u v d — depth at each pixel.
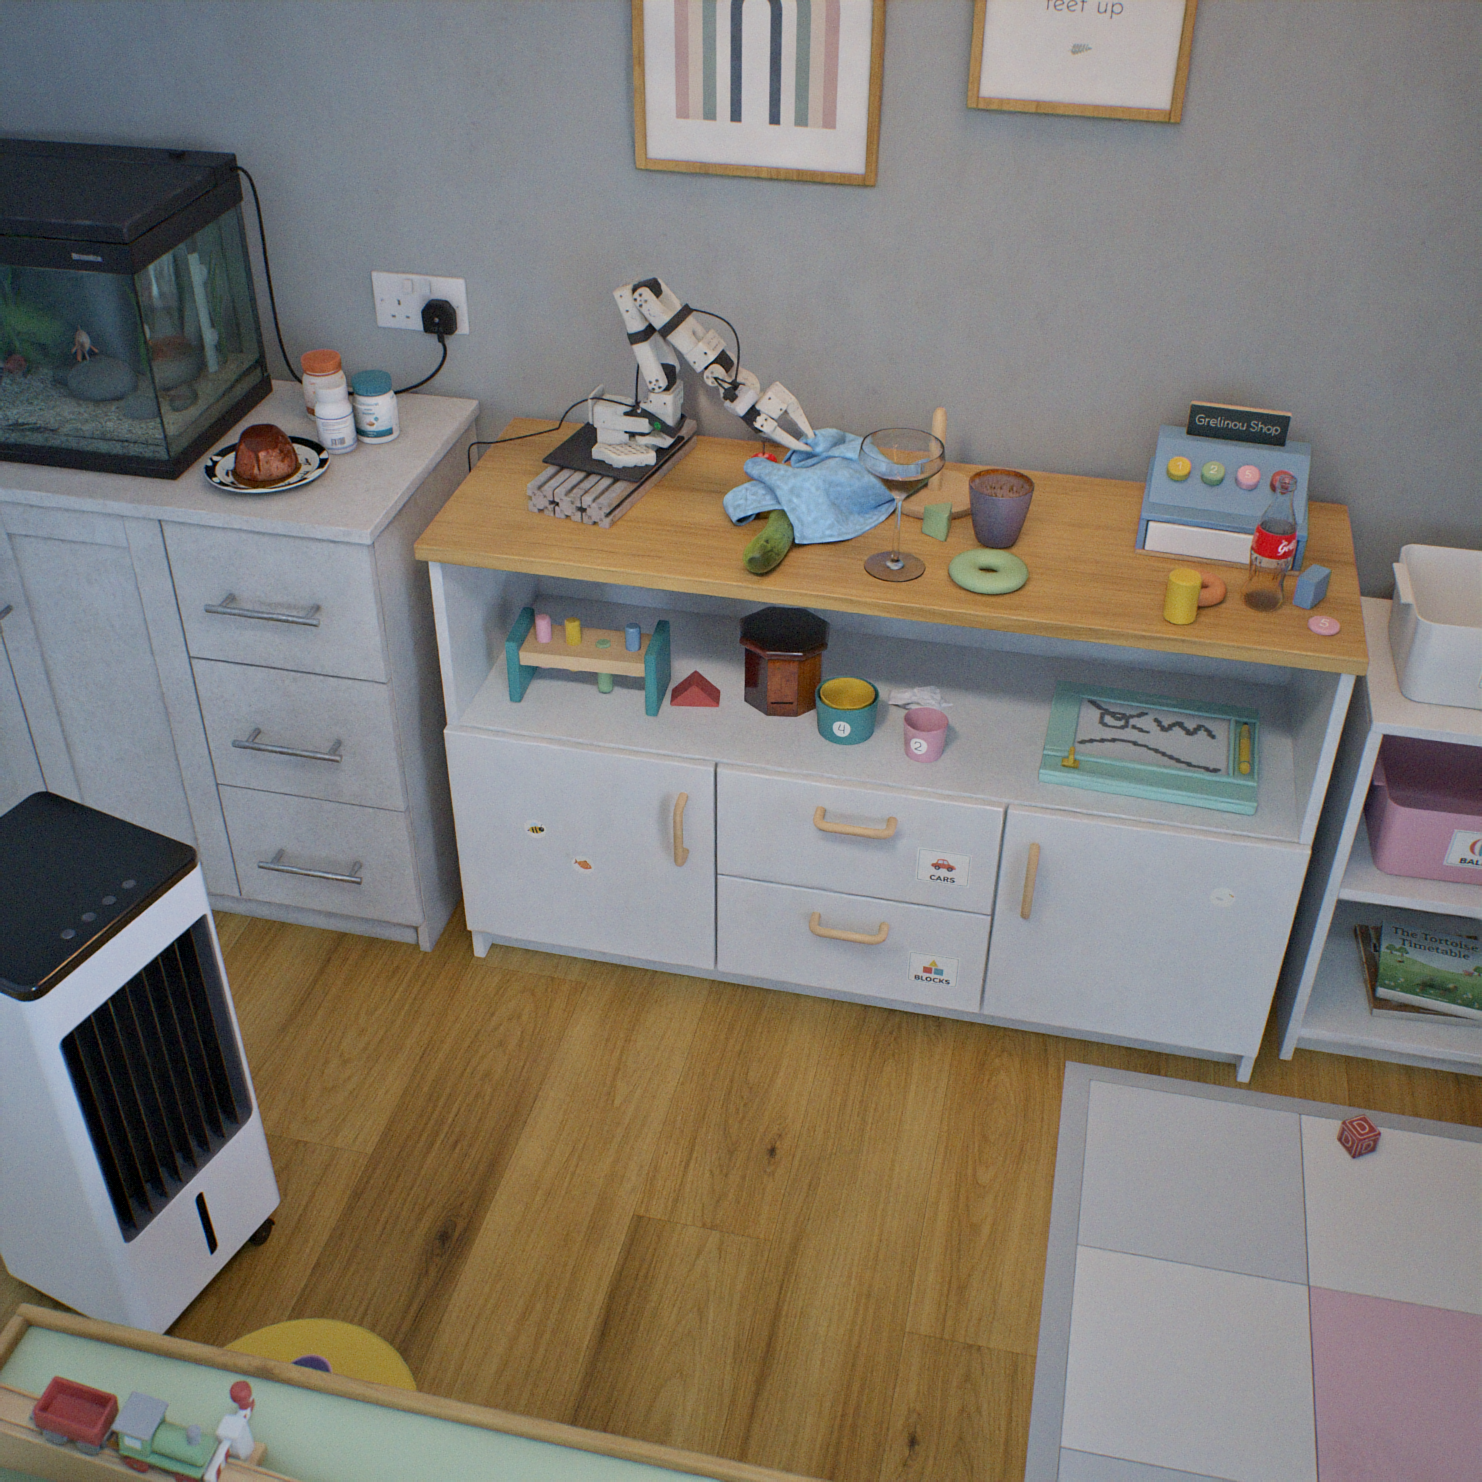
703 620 2.632
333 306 2.521
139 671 2.460
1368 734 2.153
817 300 2.345
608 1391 2.046
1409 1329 2.108
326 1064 2.482
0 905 1.784
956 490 2.304
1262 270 2.184
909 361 2.366
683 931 2.511
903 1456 1.977
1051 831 2.253
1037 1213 2.267
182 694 2.456
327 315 2.532
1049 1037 2.534
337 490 2.293
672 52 2.179
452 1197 2.285
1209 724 2.376
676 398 2.260
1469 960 2.522
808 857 2.374
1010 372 2.342
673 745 2.361
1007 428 2.390
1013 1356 2.087
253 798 2.545
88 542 2.343
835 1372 2.068
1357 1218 2.250
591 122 2.272
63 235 2.131
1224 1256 2.200
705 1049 2.512
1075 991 2.405
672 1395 2.042
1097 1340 2.097
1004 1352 2.092
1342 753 2.320
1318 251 2.153
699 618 2.637
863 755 2.344
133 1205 1.977
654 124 2.239
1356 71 2.022
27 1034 1.721
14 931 1.751
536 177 2.334
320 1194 2.287
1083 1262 2.193
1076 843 2.255
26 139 2.475
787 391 2.224
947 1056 2.502
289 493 2.285
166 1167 2.001
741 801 2.344
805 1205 2.277
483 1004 2.586
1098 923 2.325
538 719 2.412
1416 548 2.258
